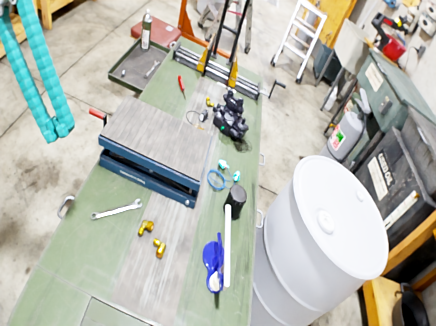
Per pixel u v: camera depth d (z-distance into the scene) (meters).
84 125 1.656
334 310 1.458
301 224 0.837
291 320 1.014
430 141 1.247
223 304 0.733
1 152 1.310
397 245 1.414
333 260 0.742
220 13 2.825
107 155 0.903
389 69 1.891
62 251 0.660
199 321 0.683
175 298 0.698
